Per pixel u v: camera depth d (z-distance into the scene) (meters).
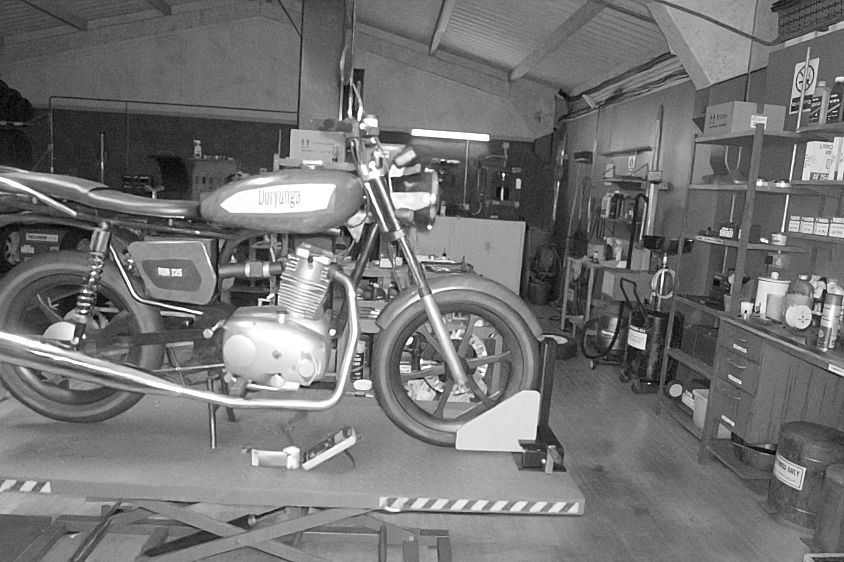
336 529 2.336
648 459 3.309
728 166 3.830
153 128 8.036
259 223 1.767
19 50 7.745
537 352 1.987
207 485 1.672
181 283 1.772
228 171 8.169
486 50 7.466
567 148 8.027
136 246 1.748
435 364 2.806
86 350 1.759
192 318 2.017
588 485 2.965
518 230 8.084
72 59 7.832
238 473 1.754
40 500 2.467
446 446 2.022
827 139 2.984
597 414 3.958
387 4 6.868
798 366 2.838
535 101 8.269
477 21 6.427
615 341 5.239
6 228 7.275
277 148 8.182
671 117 5.044
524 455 1.906
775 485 2.748
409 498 1.707
